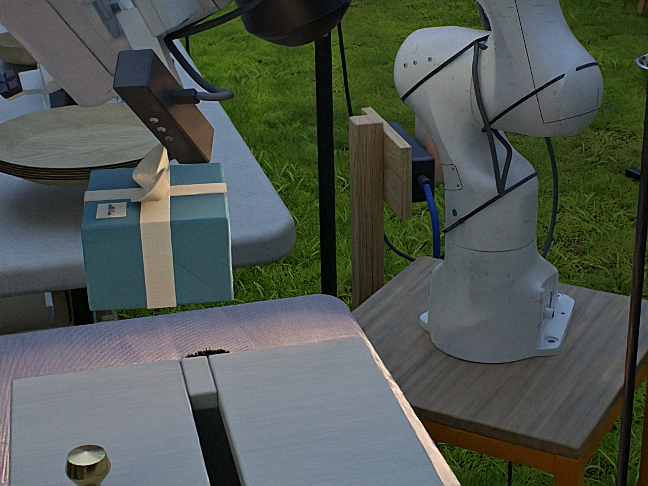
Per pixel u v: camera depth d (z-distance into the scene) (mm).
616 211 3423
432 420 1430
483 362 1522
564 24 1395
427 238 3271
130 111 1615
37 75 1016
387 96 4460
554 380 1481
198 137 928
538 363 1520
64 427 662
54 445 646
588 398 1441
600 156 3841
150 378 709
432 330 1582
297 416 667
